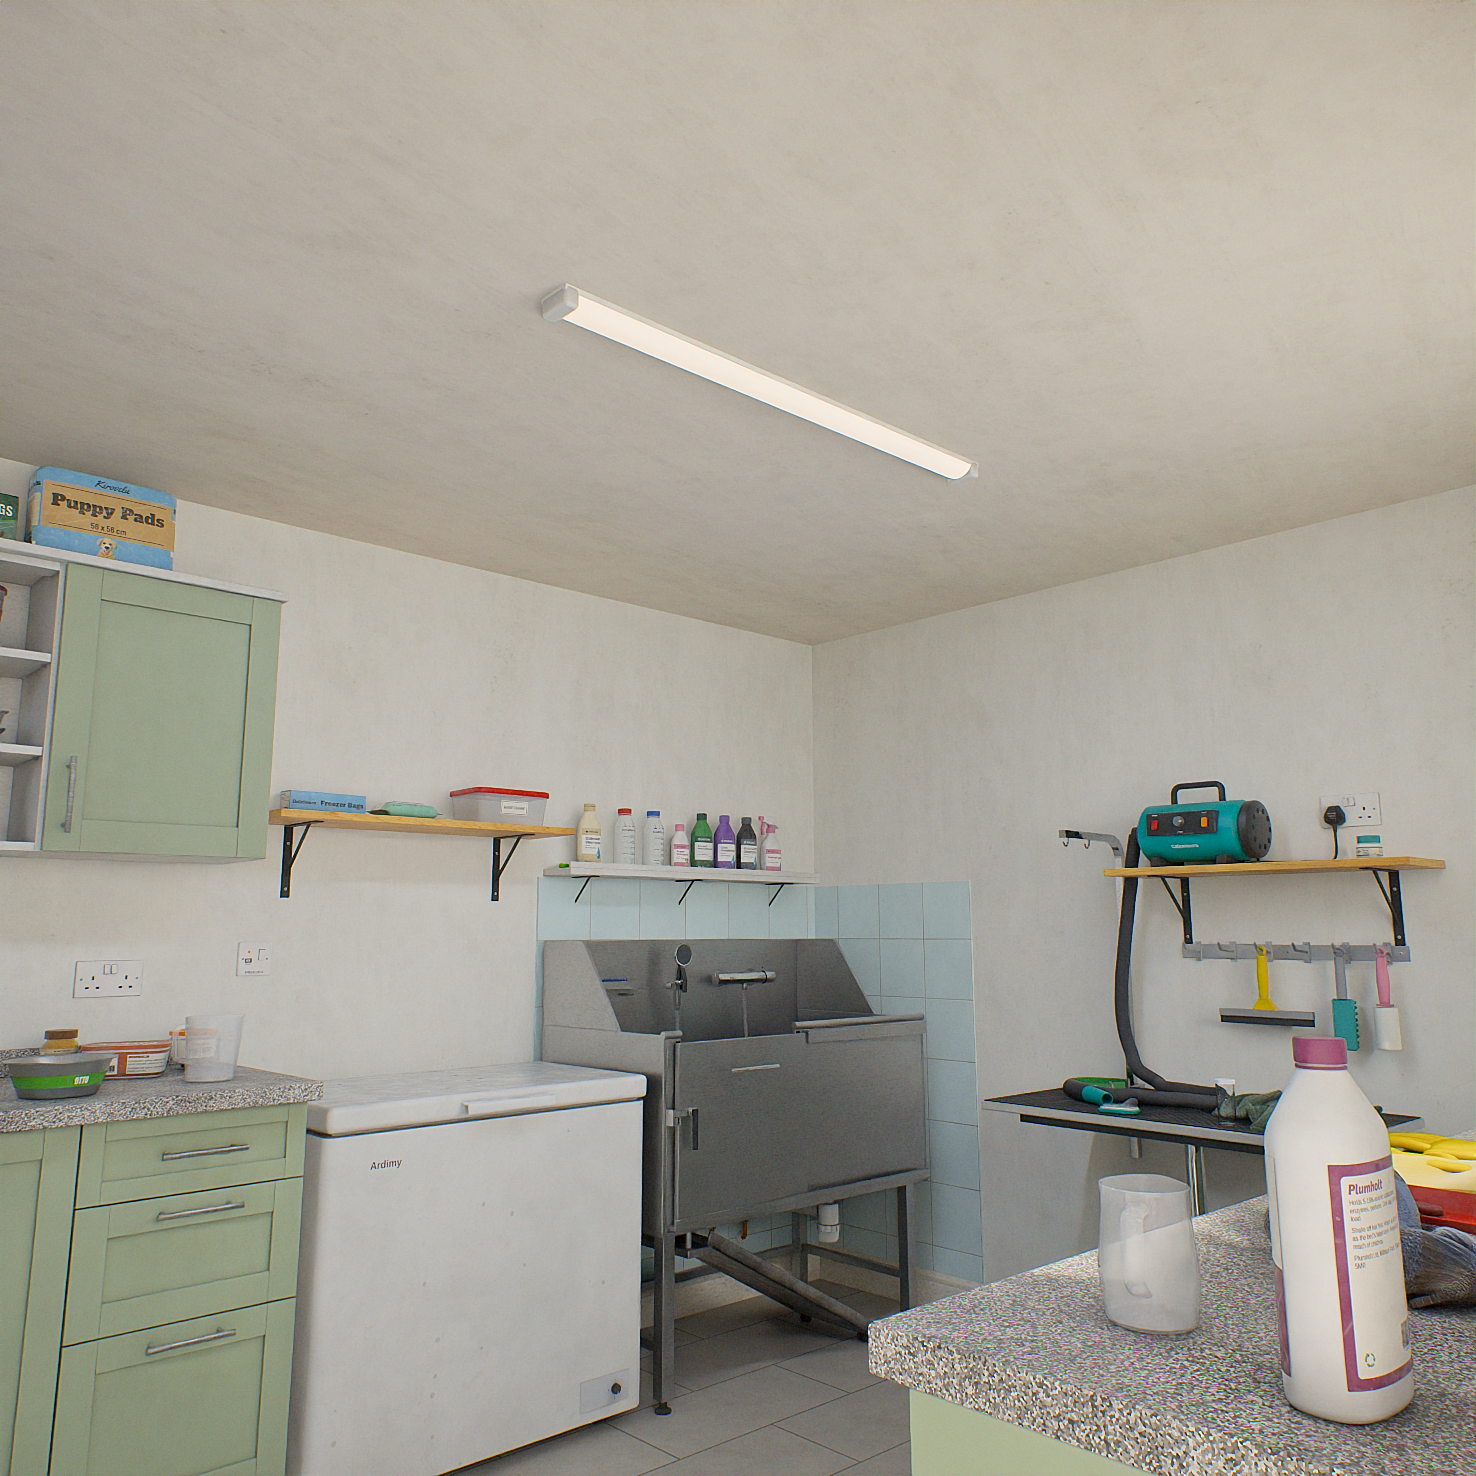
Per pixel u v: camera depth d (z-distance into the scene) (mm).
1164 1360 892
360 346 2329
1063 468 2943
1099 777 3749
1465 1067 2945
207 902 3072
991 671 4093
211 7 1490
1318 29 1531
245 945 3115
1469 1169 1497
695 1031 4031
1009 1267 3800
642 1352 3583
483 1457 2768
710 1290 3999
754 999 4229
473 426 2692
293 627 3312
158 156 1770
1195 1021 3443
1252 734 3411
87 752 2661
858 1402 3202
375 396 2544
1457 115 1693
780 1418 3098
